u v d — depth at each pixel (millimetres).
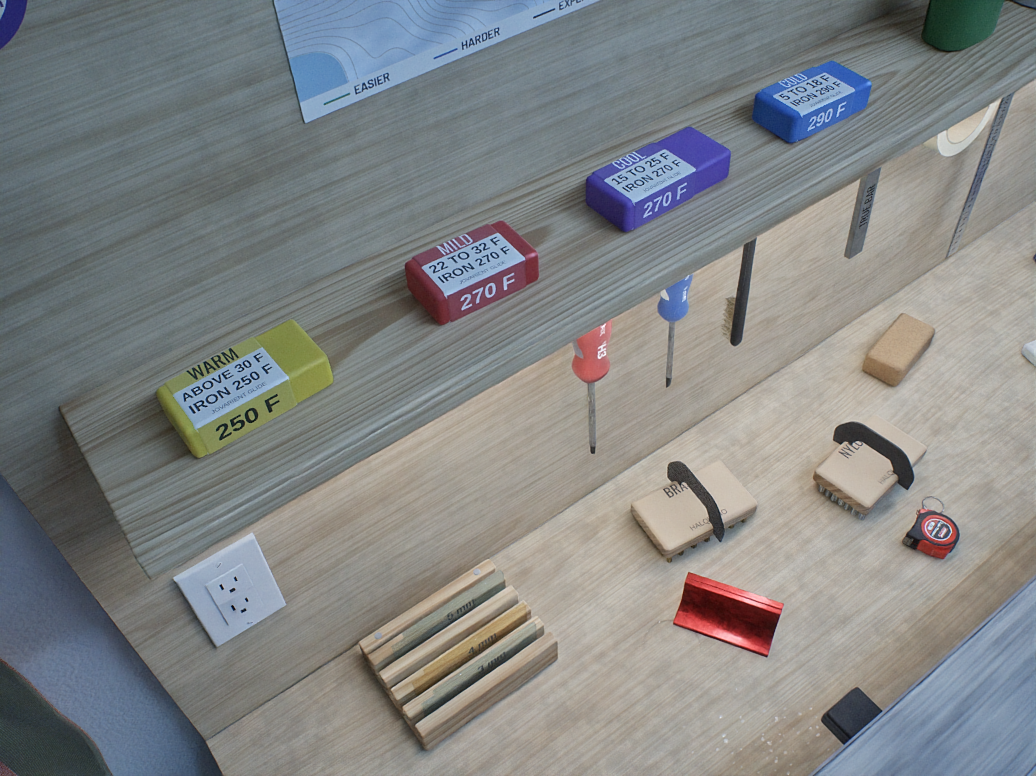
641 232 661
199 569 740
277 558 801
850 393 1169
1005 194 1318
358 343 599
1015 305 1261
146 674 820
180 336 601
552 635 923
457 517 938
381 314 616
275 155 564
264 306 627
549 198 692
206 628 791
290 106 550
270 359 556
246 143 547
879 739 725
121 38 468
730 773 864
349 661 956
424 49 582
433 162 643
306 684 941
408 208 655
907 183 1105
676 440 1131
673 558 1022
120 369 588
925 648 937
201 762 963
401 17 558
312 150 578
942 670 760
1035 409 1138
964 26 792
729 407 1162
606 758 879
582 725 901
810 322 1170
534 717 909
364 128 592
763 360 1152
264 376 546
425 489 874
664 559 1021
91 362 571
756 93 778
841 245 1096
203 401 535
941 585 984
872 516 1046
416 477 854
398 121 605
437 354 589
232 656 847
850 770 710
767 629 953
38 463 591
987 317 1248
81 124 481
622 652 950
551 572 1017
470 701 881
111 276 545
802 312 1139
